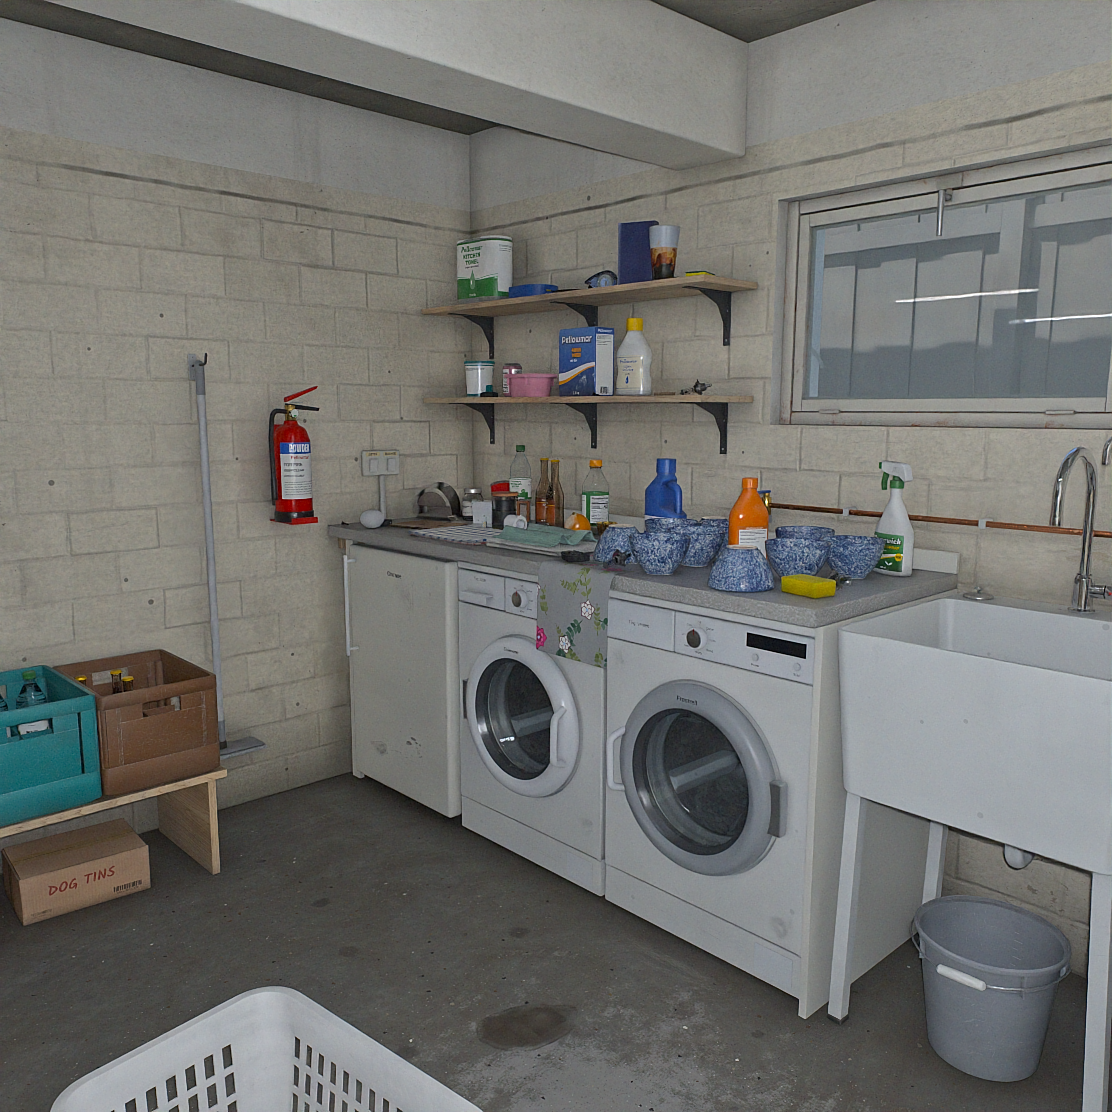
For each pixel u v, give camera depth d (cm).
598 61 223.0
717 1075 188.7
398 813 309.3
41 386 261.1
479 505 325.3
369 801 318.7
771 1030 202.3
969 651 220.1
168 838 291.4
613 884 249.6
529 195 328.2
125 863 256.2
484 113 226.4
